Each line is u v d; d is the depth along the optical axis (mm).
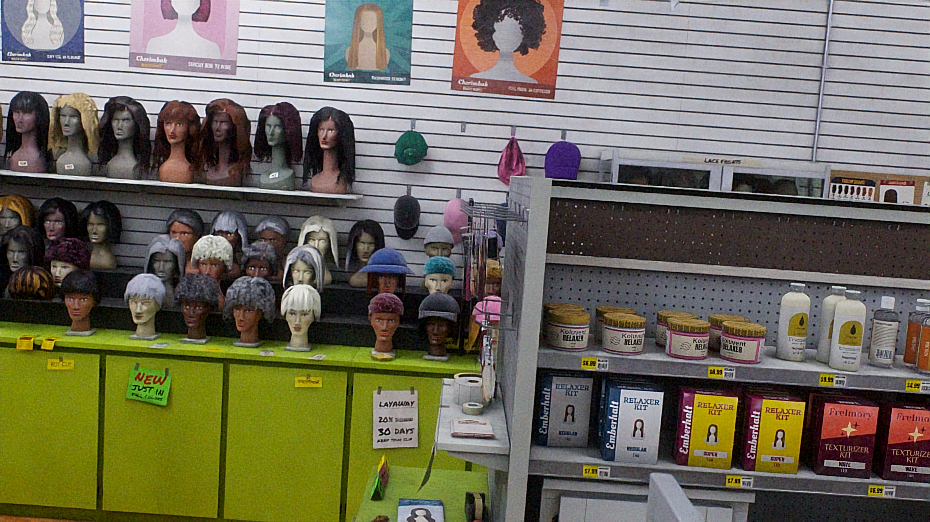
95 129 4711
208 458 4158
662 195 2304
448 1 4822
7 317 4429
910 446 1982
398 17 4831
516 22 4831
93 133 4686
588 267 2259
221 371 4111
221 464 4179
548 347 2019
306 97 4897
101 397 4145
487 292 4436
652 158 4487
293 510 4185
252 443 4149
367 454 4152
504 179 4864
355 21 4835
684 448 1992
